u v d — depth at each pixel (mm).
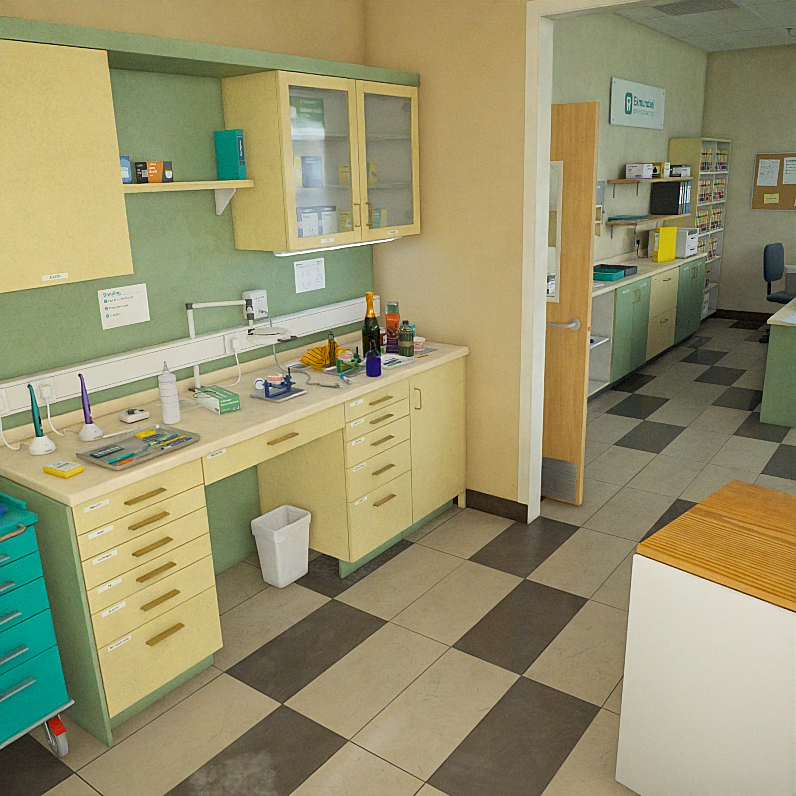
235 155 3002
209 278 3152
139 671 2433
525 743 2358
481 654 2807
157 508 2395
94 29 2238
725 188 8425
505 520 3883
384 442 3349
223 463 2595
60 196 2236
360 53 3695
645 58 6739
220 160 3061
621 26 6203
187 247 3037
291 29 3309
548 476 4079
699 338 7834
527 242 3439
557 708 2509
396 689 2628
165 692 2626
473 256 3638
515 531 3761
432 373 3579
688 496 4096
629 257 7104
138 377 2877
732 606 1794
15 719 2180
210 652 2680
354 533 3272
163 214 2921
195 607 2590
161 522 2417
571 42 5511
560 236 3687
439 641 2894
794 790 1776
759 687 1787
